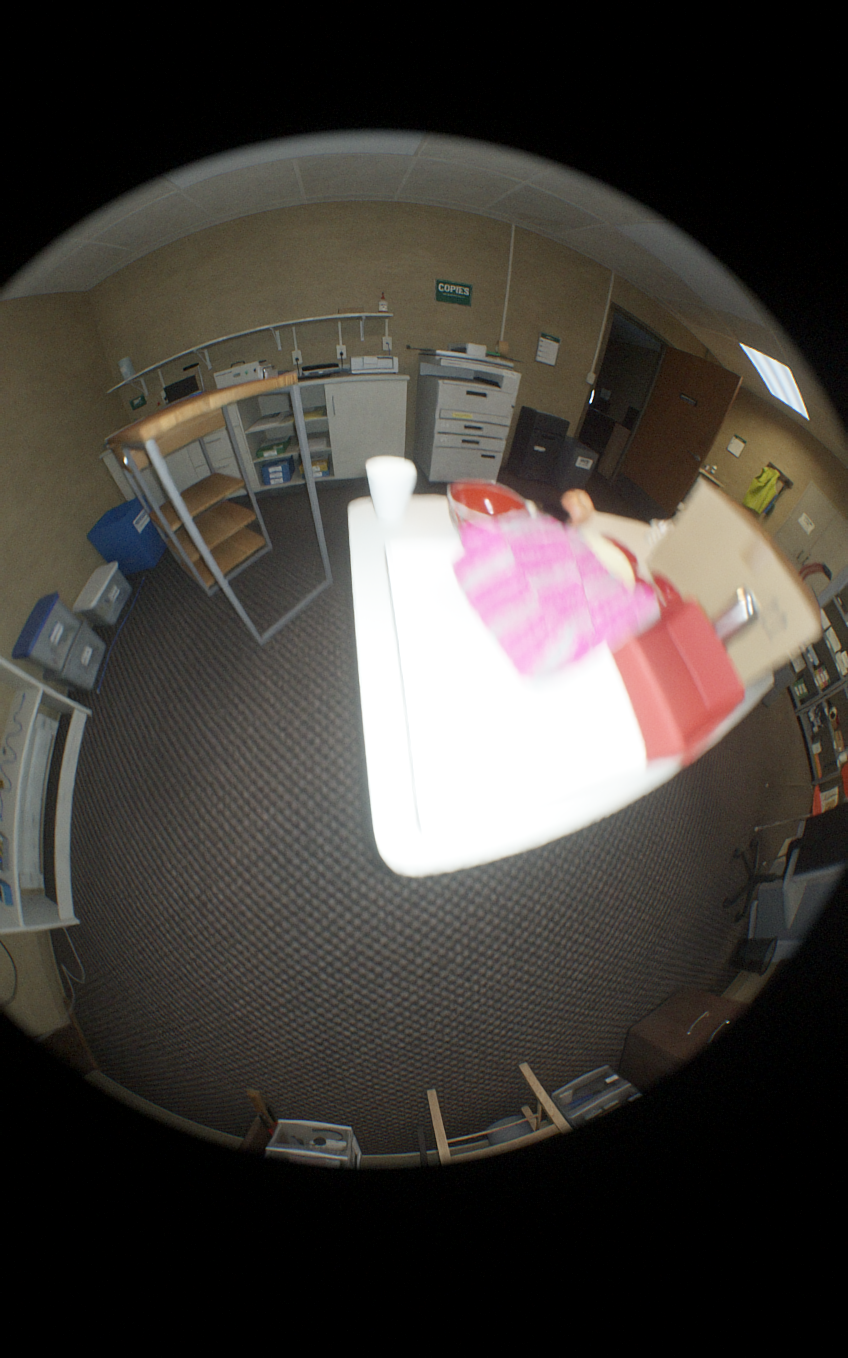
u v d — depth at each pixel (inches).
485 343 49.82
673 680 11.21
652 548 18.51
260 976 19.34
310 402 66.82
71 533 42.16
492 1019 14.08
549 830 8.41
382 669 12.48
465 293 35.13
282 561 59.54
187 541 50.87
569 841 28.83
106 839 27.34
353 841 31.45
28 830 19.76
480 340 49.12
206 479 50.18
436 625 13.50
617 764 8.75
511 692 11.54
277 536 64.96
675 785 29.49
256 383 19.73
